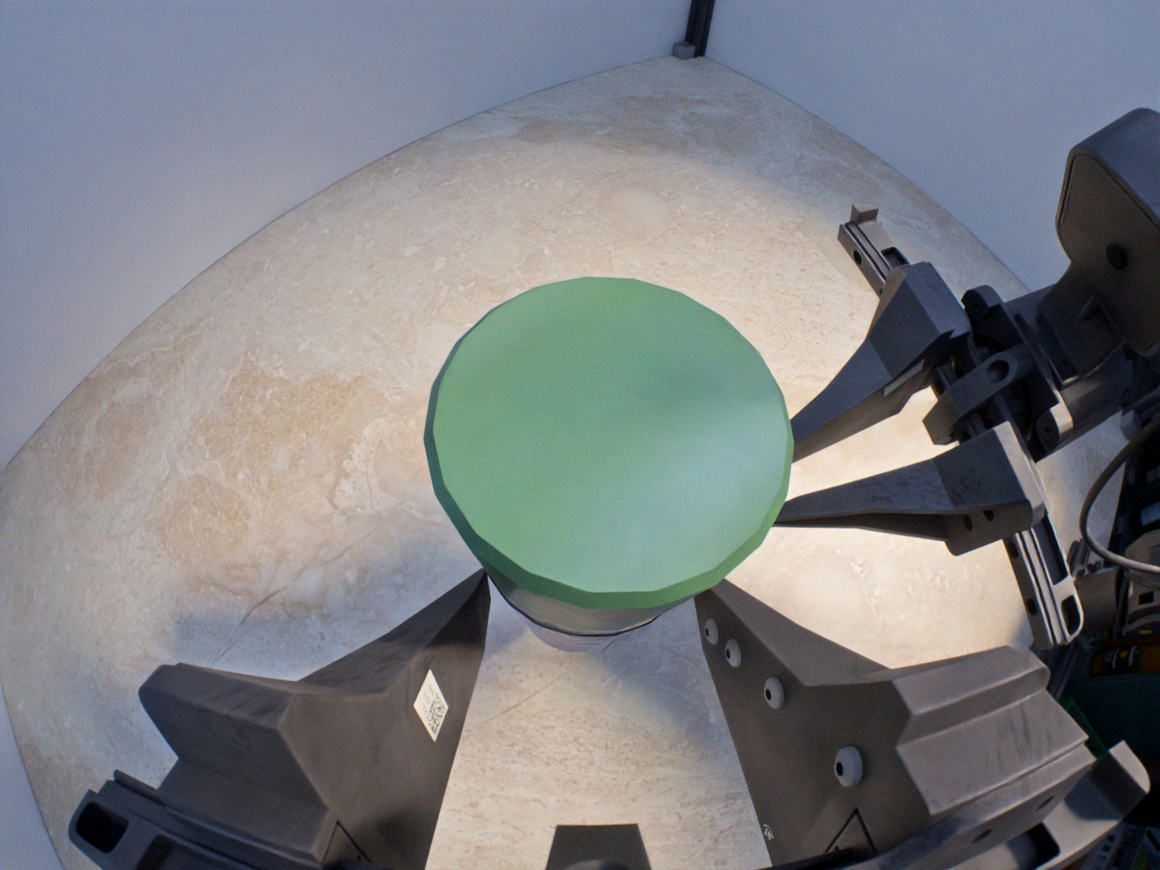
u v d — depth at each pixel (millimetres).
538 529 63
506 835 258
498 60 522
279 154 425
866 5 427
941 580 340
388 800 60
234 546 330
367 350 409
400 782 65
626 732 294
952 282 490
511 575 62
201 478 351
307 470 361
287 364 402
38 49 146
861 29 462
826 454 385
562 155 534
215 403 382
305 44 342
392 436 377
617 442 69
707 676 312
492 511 64
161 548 321
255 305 431
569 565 61
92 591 293
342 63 391
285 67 348
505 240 468
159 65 245
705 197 511
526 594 67
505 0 446
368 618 318
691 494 67
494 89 559
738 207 507
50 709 234
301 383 394
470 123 567
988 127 418
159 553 319
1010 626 320
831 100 590
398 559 337
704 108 607
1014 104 365
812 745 61
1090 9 209
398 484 361
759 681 80
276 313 426
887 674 55
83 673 259
